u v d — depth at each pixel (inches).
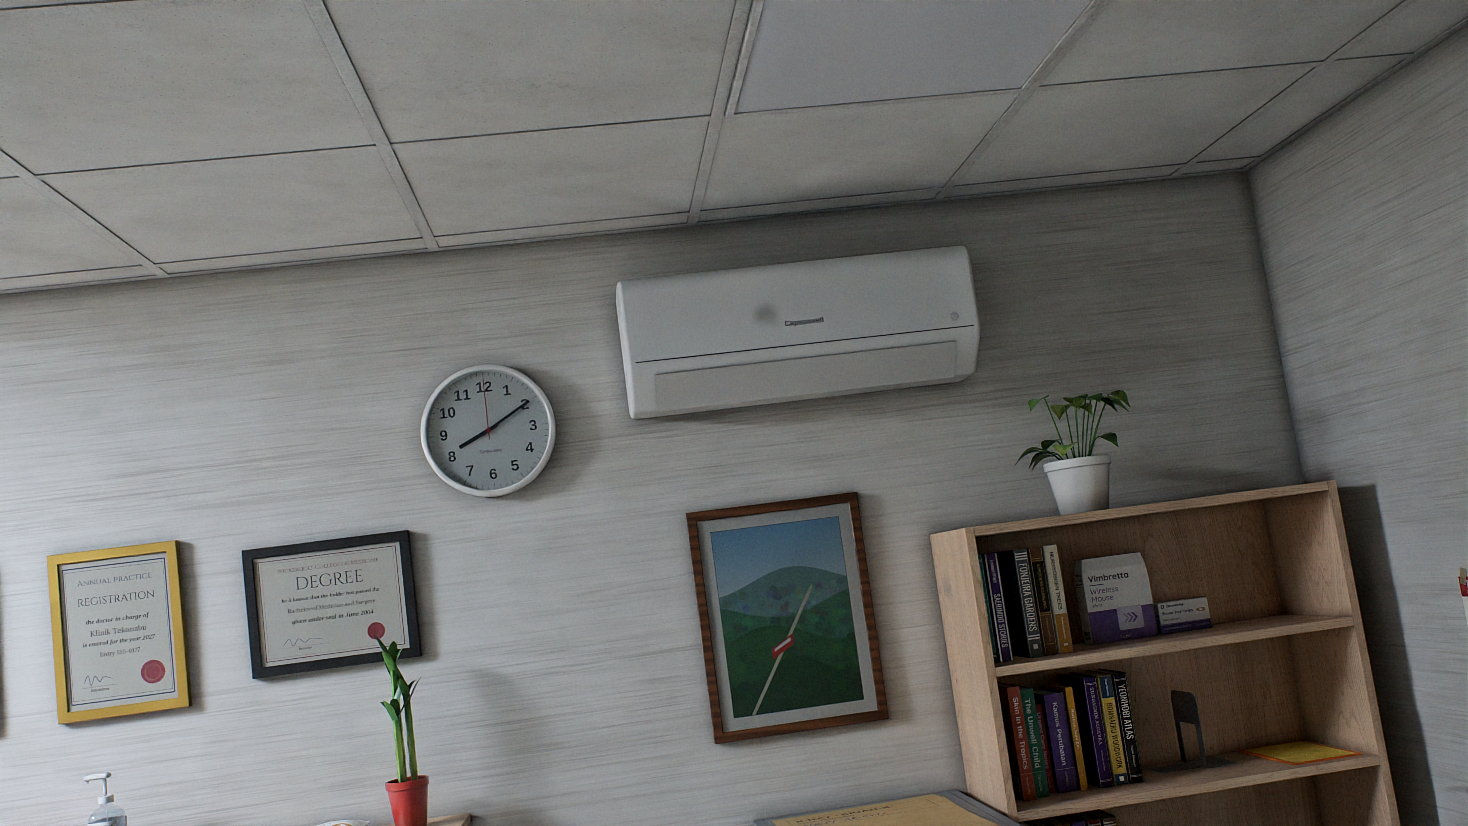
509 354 117.30
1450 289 99.78
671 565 116.21
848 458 119.21
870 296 113.35
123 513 111.98
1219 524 121.44
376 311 116.59
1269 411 124.06
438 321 117.05
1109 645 112.37
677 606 115.77
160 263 110.86
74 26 68.05
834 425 119.50
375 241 112.92
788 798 114.48
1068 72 94.04
